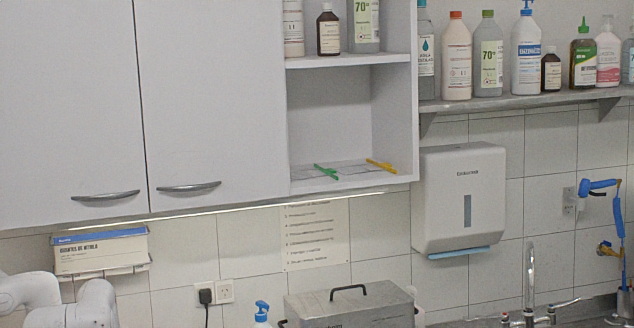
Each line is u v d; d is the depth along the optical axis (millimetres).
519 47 2228
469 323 2487
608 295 2644
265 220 2219
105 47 1695
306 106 2177
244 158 1839
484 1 2321
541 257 2541
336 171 2056
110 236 2013
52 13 1649
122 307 2133
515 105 2418
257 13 1787
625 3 2478
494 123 2397
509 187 2455
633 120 2559
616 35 2489
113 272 2030
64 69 1677
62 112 1691
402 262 2382
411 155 2006
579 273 2601
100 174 1740
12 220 1699
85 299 1543
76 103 1697
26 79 1656
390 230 2350
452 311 2471
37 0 1635
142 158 1763
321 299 2113
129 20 1701
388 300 2086
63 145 1704
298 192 1918
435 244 2284
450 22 2171
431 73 2167
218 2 1754
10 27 1628
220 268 2202
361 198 2301
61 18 1656
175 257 2155
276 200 1925
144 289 2143
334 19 1965
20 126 1669
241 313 2246
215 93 1789
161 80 1746
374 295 2127
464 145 2332
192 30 1747
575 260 2587
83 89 1696
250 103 1819
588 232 2583
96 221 1796
